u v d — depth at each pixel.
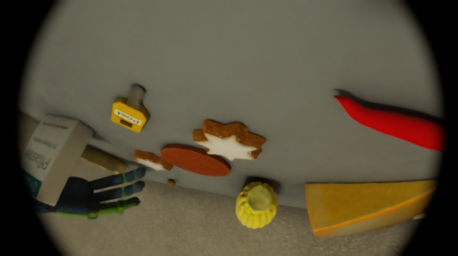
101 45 0.094
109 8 0.074
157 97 0.126
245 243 0.347
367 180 0.168
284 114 0.111
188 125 0.151
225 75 0.095
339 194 0.180
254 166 0.199
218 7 0.066
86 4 0.073
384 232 0.290
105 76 0.118
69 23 0.084
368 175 0.158
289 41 0.071
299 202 0.300
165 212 0.423
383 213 0.157
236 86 0.100
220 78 0.097
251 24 0.069
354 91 0.084
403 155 0.118
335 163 0.151
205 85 0.105
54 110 0.199
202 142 0.149
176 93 0.117
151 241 0.392
